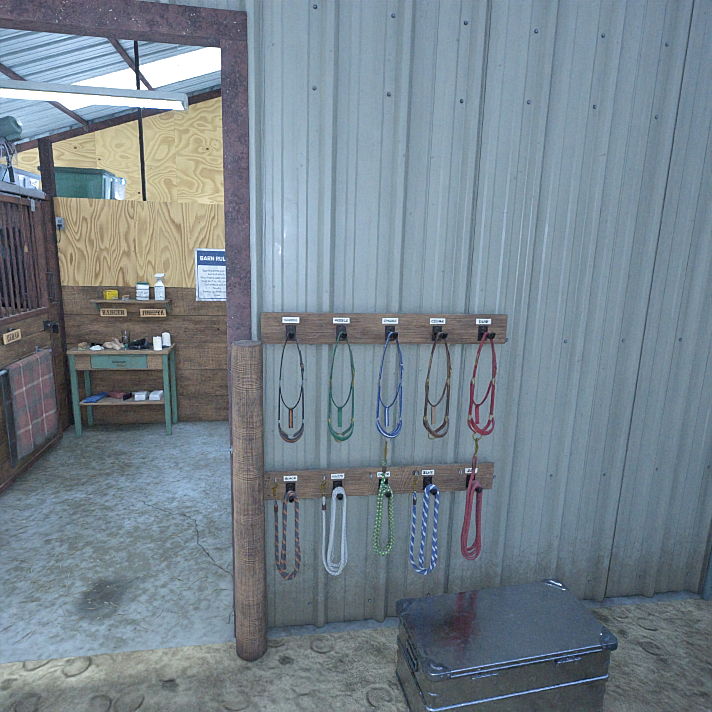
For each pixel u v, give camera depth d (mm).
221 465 4320
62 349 4959
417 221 2178
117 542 3167
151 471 4167
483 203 2212
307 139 2040
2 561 2945
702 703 2145
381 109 2060
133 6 1819
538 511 2587
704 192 2368
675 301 2460
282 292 2154
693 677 2277
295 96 2002
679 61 2187
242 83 1928
